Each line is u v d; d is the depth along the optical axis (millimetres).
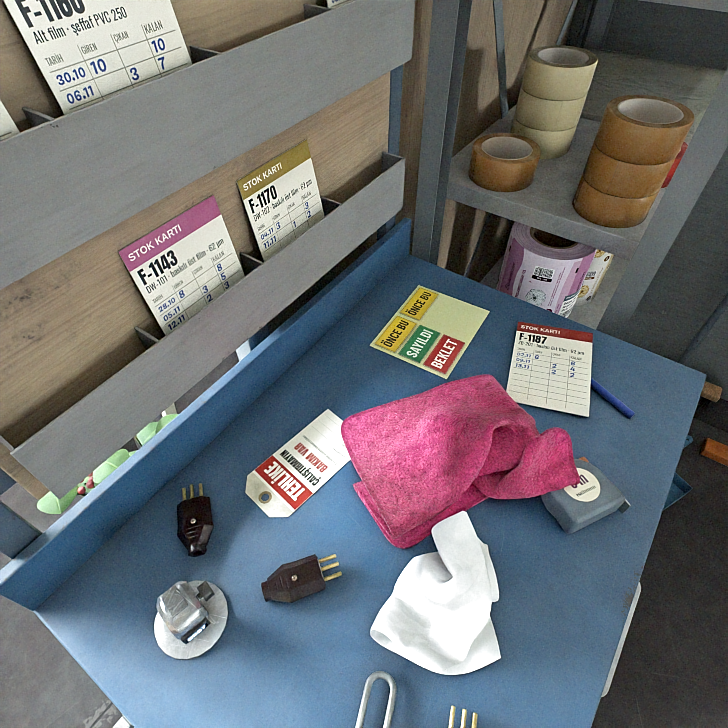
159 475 561
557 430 538
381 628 444
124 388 419
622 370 683
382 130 633
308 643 469
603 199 696
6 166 276
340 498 566
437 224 881
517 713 430
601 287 1371
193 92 350
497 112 1104
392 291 801
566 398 644
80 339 403
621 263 1439
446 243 1204
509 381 670
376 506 545
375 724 427
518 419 533
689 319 1593
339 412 645
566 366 676
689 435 1769
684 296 1556
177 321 460
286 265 532
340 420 635
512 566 512
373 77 513
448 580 448
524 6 977
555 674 449
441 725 426
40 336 373
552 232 762
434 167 767
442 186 824
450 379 678
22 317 356
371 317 762
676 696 1260
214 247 468
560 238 903
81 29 299
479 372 686
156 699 442
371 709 434
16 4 271
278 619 483
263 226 509
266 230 514
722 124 524
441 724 426
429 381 677
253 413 647
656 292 1601
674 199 597
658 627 1365
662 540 1523
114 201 337
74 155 303
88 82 310
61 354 395
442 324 748
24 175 285
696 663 1307
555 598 491
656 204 757
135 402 437
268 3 410
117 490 515
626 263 1439
